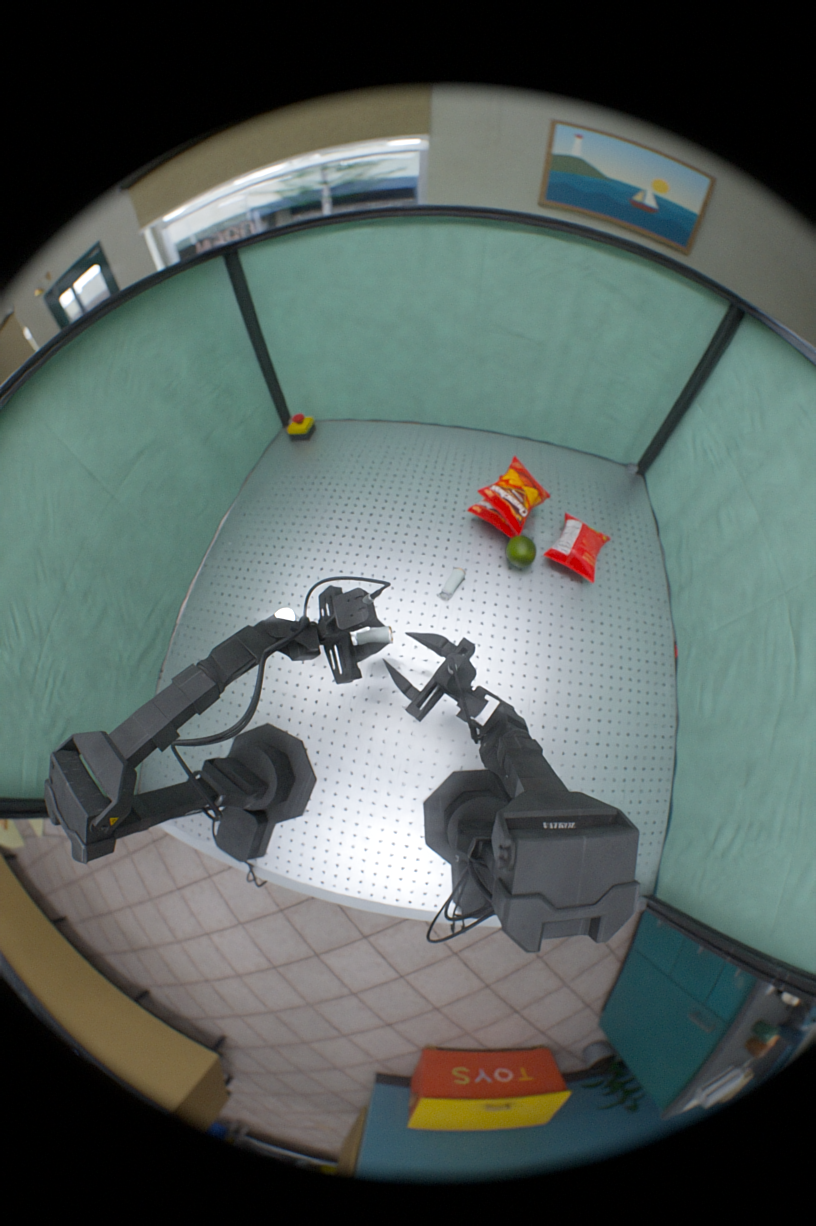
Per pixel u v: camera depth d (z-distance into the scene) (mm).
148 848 1087
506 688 637
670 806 1171
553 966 991
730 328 321
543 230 289
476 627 678
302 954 987
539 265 376
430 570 720
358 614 388
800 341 158
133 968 701
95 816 143
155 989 672
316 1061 651
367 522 765
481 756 400
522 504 662
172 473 534
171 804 285
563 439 861
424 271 432
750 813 333
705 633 572
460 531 758
